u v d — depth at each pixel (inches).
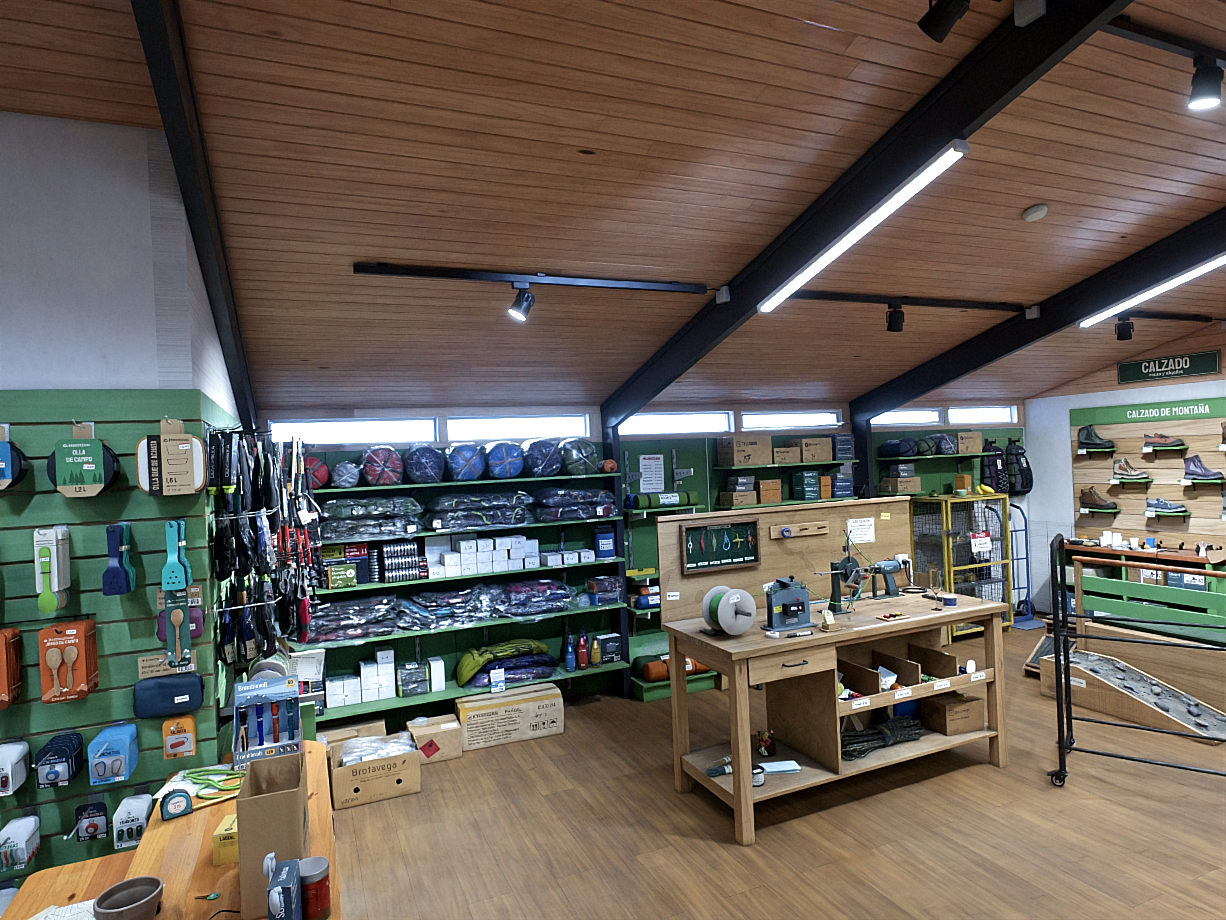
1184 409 239.38
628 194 115.83
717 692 213.48
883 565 167.86
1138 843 124.83
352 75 84.73
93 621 83.44
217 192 100.85
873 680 145.30
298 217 108.95
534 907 114.66
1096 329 219.14
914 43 93.16
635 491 222.59
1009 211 139.96
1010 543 289.35
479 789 157.07
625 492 221.22
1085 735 170.84
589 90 92.63
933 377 222.89
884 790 148.18
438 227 116.81
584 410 216.53
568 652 201.22
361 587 177.66
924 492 257.53
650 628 224.01
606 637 208.85
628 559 221.32
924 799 143.68
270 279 124.27
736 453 224.47
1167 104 114.07
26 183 82.97
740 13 84.38
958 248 152.17
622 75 91.00
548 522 198.13
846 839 130.35
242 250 114.90
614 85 92.44
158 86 71.45
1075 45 85.26
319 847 68.16
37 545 77.84
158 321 87.99
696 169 112.13
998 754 156.01
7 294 82.13
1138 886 112.98
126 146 86.91
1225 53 103.04
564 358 178.38
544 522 198.72
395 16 77.91
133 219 87.10
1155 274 164.46
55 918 58.90
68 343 84.35
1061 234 153.00
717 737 179.74
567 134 100.02
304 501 151.58
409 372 172.43
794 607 141.97
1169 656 185.04
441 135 96.56
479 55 84.63
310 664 118.32
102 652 84.61
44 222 83.59
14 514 81.48
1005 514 264.14
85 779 83.78
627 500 217.90
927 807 140.47
